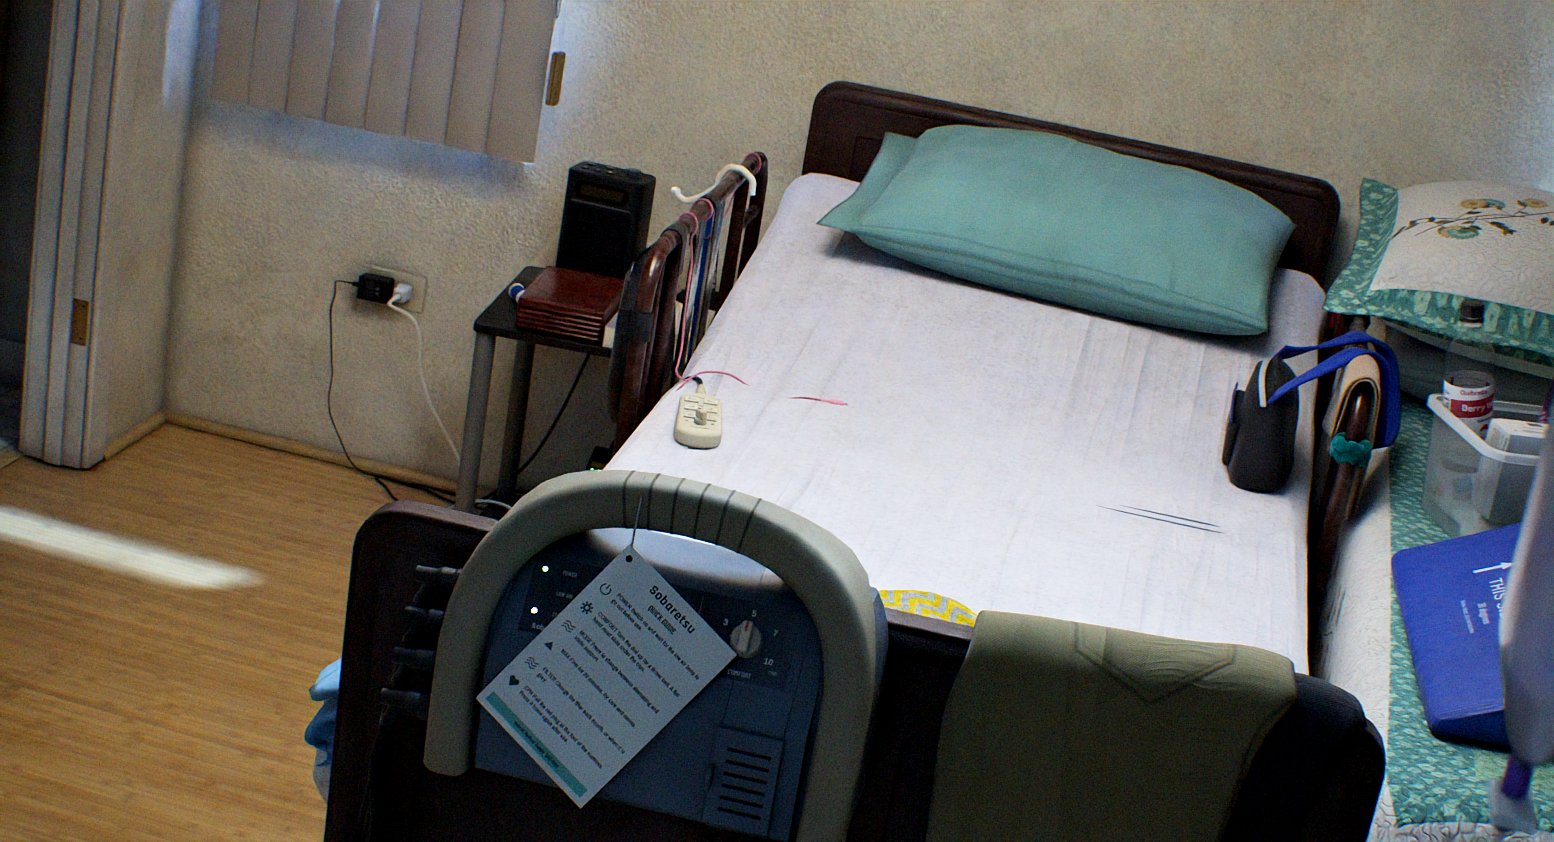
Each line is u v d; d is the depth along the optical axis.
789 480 3.209
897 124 4.295
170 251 4.794
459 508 4.251
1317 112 4.274
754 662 2.048
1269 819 2.095
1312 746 2.071
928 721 2.148
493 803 2.255
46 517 4.372
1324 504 3.558
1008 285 3.889
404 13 4.487
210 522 4.480
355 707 2.247
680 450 3.248
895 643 2.132
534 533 2.059
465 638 2.057
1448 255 3.728
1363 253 3.904
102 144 4.404
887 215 3.888
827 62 4.440
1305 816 2.109
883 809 2.179
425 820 2.274
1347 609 3.158
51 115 4.410
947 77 4.400
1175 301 3.810
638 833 2.237
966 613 2.676
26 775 3.493
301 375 4.838
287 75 4.575
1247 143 4.317
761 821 2.047
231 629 4.075
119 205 4.488
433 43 4.490
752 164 3.984
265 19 4.549
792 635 2.052
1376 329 4.357
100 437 4.629
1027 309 3.878
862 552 3.004
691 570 2.079
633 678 2.041
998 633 2.108
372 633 2.223
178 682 3.860
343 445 4.822
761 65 4.467
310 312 4.796
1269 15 4.246
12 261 4.912
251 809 3.525
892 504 3.184
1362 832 2.109
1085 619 2.915
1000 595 2.944
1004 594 2.949
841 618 2.023
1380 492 3.471
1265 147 4.312
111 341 4.585
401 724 2.244
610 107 4.550
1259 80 4.281
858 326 3.750
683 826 2.226
